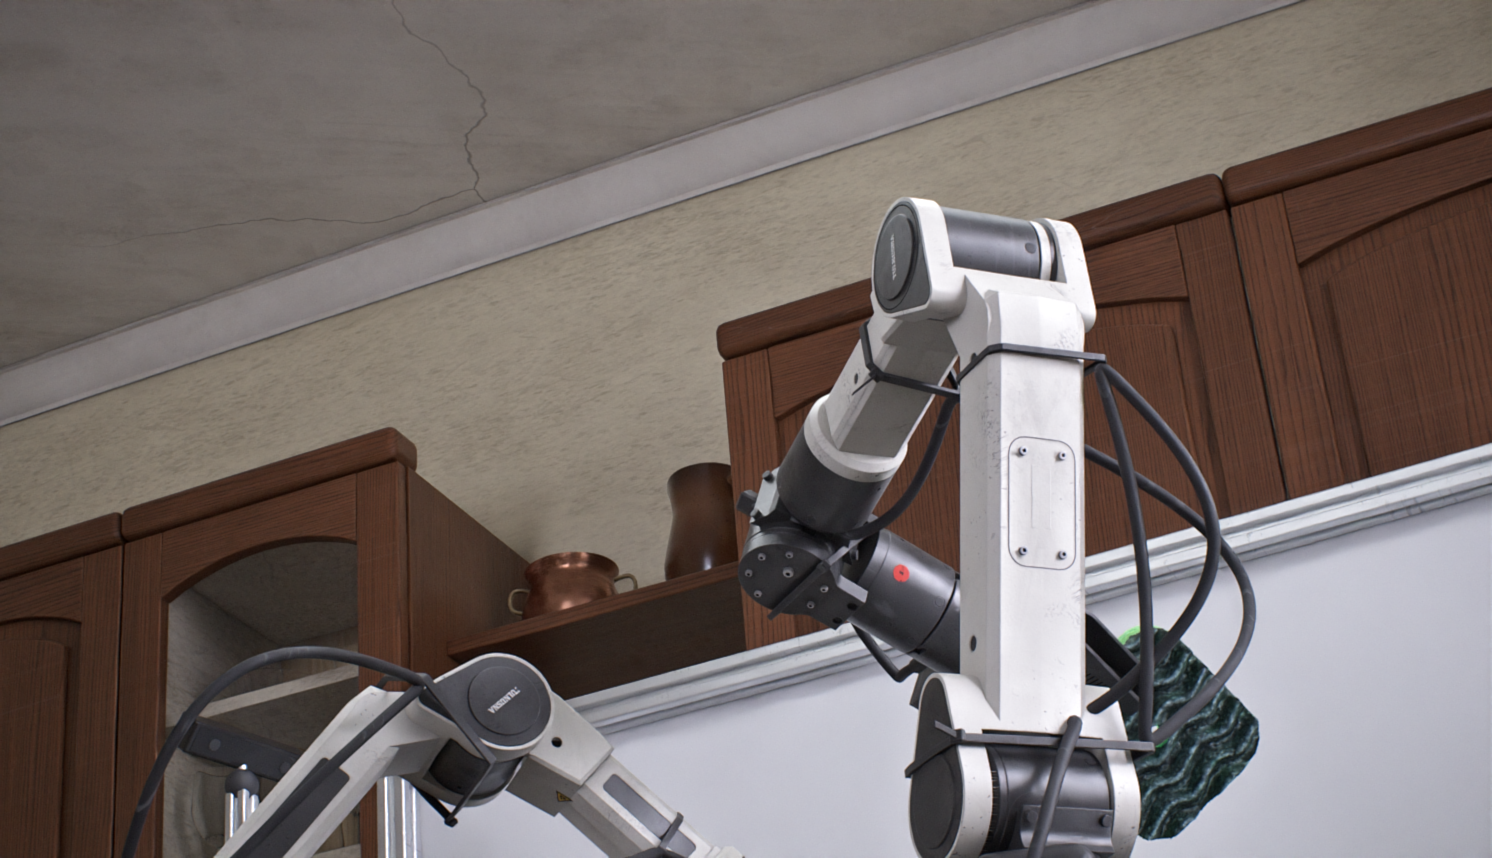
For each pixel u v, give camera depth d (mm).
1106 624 2245
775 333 3014
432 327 3707
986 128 3459
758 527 1529
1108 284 2871
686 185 3611
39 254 3709
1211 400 2756
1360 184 2794
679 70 3468
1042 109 3435
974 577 1266
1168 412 2774
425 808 2468
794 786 2308
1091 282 2881
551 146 3589
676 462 3432
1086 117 3401
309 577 3389
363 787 1523
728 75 3485
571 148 3597
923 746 1252
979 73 3469
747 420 2991
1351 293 2745
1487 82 3177
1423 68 3223
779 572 1524
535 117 3531
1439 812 2047
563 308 3623
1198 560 2203
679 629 3137
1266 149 3267
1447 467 2137
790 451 1505
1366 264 2752
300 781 1506
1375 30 3276
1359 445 2675
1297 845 2087
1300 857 2081
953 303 1310
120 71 3373
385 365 3713
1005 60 3456
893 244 1352
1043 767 1229
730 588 3055
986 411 1276
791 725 2336
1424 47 3235
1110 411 1286
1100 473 2777
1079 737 1271
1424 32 3245
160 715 3169
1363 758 2094
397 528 3133
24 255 3708
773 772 2324
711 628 3142
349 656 1476
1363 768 2090
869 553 1544
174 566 3254
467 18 3340
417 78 3438
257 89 3429
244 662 1415
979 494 1272
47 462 3911
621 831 1574
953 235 1334
